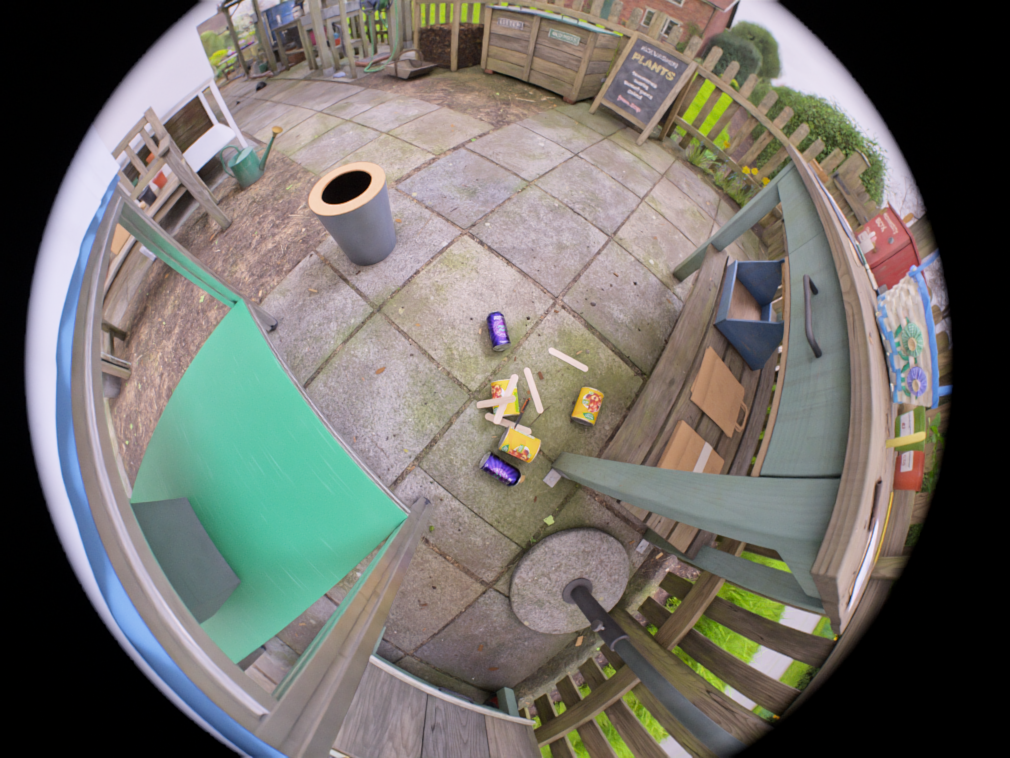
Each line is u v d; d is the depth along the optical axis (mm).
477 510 757
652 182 1222
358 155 1079
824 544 57
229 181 1021
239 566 421
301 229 945
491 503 766
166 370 725
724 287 714
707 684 185
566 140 1233
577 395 870
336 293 884
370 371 830
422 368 848
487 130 1196
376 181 658
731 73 599
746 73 3755
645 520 538
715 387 626
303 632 551
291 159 1066
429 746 159
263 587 418
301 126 1167
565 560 676
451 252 960
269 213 960
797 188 294
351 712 179
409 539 455
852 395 89
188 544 330
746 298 730
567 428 841
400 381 831
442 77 1413
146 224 211
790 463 153
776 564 636
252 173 956
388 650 584
